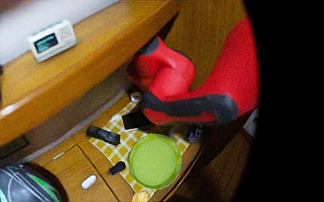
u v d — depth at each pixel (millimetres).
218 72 50
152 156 310
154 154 309
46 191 291
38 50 271
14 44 366
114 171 362
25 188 287
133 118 455
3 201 263
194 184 306
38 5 332
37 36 261
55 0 333
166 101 165
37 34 264
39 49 270
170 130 293
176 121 148
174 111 140
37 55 279
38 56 280
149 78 271
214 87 57
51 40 262
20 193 275
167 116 167
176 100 137
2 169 365
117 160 391
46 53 277
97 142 492
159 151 301
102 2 359
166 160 262
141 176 292
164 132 332
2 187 294
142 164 317
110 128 500
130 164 338
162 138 314
